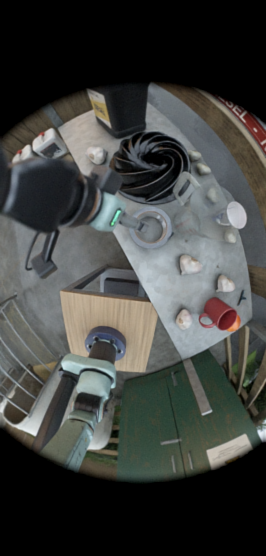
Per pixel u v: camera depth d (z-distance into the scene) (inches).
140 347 19.48
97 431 38.99
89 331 18.39
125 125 7.45
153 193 11.27
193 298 15.82
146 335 18.79
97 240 41.31
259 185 7.52
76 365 11.34
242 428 13.55
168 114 23.86
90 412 6.87
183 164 8.41
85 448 2.97
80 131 8.48
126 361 20.45
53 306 47.73
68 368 11.57
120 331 18.45
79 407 7.03
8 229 36.59
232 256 14.40
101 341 16.38
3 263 40.87
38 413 23.25
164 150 8.45
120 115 5.65
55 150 21.88
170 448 18.02
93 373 10.98
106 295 17.71
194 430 22.08
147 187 9.98
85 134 8.82
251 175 7.59
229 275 15.12
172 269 14.70
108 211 3.60
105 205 3.48
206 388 36.68
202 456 10.81
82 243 41.32
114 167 10.38
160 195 11.16
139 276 14.81
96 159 9.59
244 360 28.77
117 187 3.78
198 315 16.59
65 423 4.30
